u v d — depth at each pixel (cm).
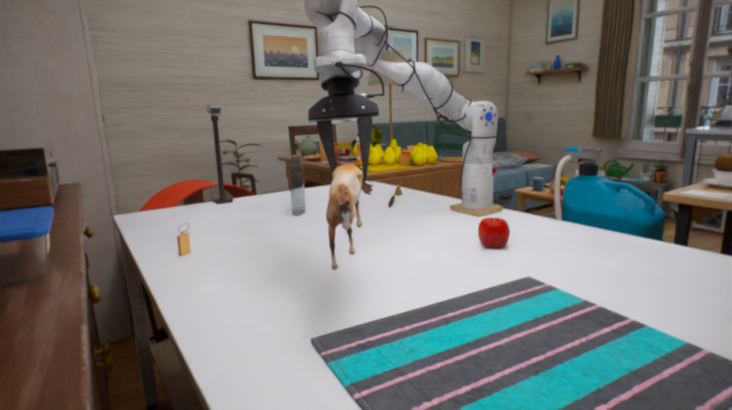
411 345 60.4
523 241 106.3
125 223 133.5
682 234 154.6
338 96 78.5
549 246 102.1
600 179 227.9
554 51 465.9
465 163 133.3
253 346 62.0
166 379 136.4
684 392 49.3
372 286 81.7
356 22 90.4
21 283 54.7
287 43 357.6
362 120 78.3
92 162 187.5
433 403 48.5
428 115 458.5
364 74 405.8
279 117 365.3
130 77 299.5
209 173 340.0
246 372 55.8
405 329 64.8
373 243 107.7
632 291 76.8
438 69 454.5
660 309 69.9
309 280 85.4
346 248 104.3
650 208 210.4
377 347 60.1
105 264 196.6
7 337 41.4
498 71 509.0
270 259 98.0
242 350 61.0
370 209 143.8
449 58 460.7
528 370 54.1
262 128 358.5
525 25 490.8
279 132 367.4
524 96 504.6
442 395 49.8
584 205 217.5
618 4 390.6
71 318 44.9
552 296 74.7
